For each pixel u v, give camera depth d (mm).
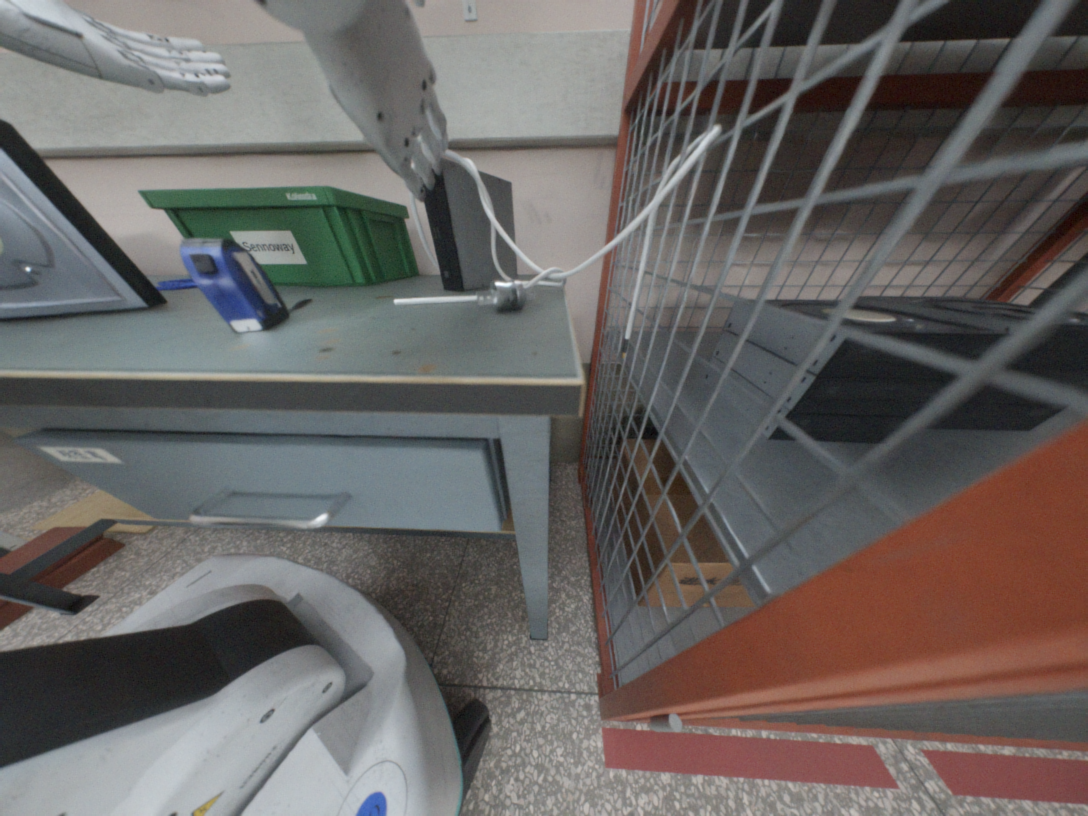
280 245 403
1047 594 55
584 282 662
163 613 276
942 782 442
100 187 581
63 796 161
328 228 379
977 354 209
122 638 227
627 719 416
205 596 300
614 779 446
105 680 195
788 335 262
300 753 250
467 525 251
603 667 495
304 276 430
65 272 237
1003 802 426
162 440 195
